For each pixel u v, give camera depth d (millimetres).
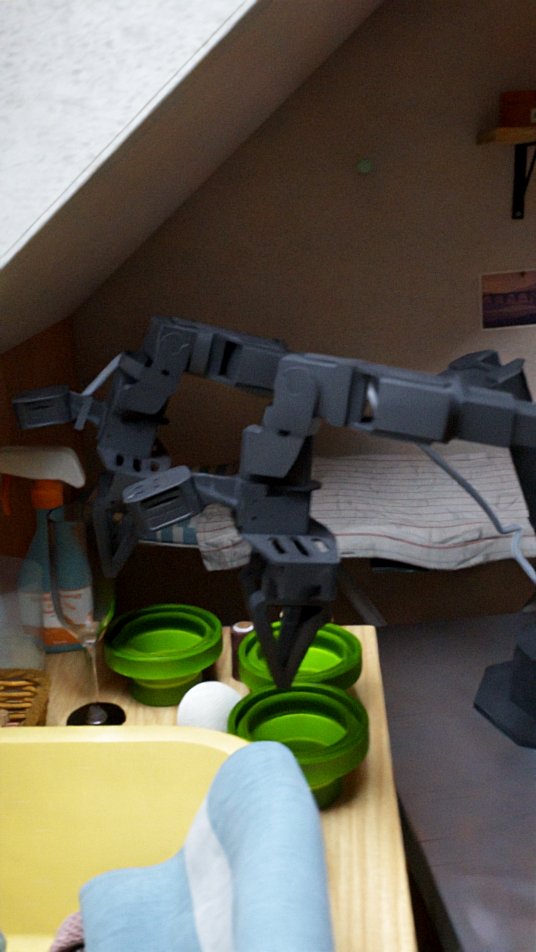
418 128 1471
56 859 623
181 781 611
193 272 1552
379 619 1512
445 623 1290
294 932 434
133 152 777
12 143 657
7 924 632
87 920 567
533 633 1084
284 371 593
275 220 1522
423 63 1441
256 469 605
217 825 560
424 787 946
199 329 779
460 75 1445
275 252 1537
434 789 942
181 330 774
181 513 598
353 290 1552
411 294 1551
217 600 1738
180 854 603
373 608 1508
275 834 501
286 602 610
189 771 609
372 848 714
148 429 801
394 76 1449
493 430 581
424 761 988
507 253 1526
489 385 876
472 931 765
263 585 618
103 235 1060
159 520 596
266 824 512
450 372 940
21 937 631
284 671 641
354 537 1258
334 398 590
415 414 565
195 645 902
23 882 626
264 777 549
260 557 655
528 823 890
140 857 622
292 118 1472
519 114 1346
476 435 584
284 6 777
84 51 636
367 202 1508
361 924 642
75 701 928
